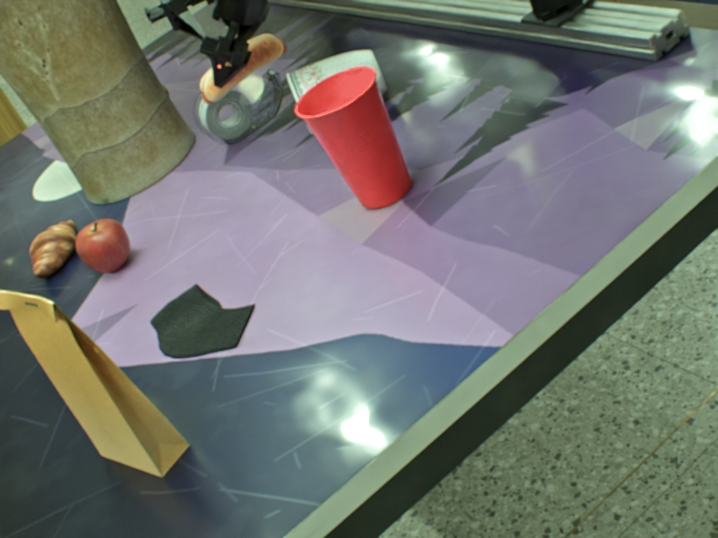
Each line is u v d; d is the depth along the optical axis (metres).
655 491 1.627
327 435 0.899
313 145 1.368
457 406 0.883
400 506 0.893
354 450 0.869
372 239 1.120
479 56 1.362
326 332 1.021
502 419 0.929
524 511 1.711
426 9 1.490
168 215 1.394
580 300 0.926
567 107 1.160
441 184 1.147
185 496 0.917
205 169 1.460
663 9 1.177
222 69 1.318
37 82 1.402
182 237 1.323
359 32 1.618
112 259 1.301
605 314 0.962
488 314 0.934
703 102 1.050
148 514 0.919
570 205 1.010
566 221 0.993
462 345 0.916
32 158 1.837
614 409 1.801
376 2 1.600
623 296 0.968
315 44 1.661
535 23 1.286
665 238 0.977
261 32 1.825
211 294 1.177
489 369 0.891
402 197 1.162
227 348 1.071
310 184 1.284
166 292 1.227
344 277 1.085
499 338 0.901
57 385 0.974
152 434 0.954
